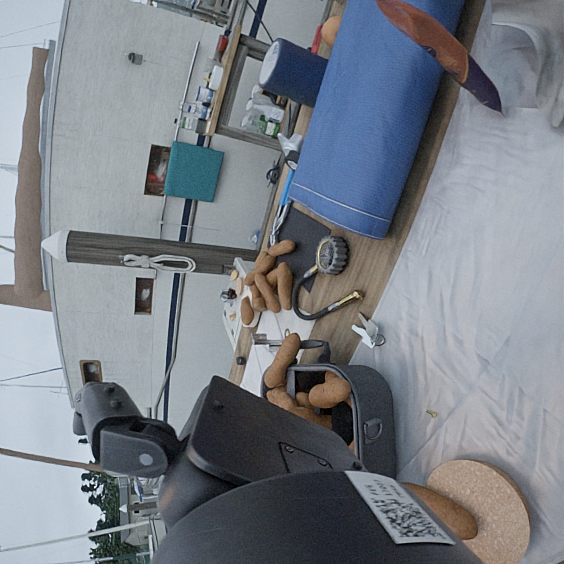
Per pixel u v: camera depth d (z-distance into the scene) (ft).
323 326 1.821
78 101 5.721
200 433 0.239
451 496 0.836
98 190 7.051
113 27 5.149
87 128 6.147
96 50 5.278
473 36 0.876
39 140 11.002
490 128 0.868
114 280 8.509
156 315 9.716
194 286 9.761
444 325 1.053
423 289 1.161
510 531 0.624
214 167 7.818
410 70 0.925
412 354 1.185
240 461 0.228
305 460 0.299
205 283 9.872
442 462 0.966
